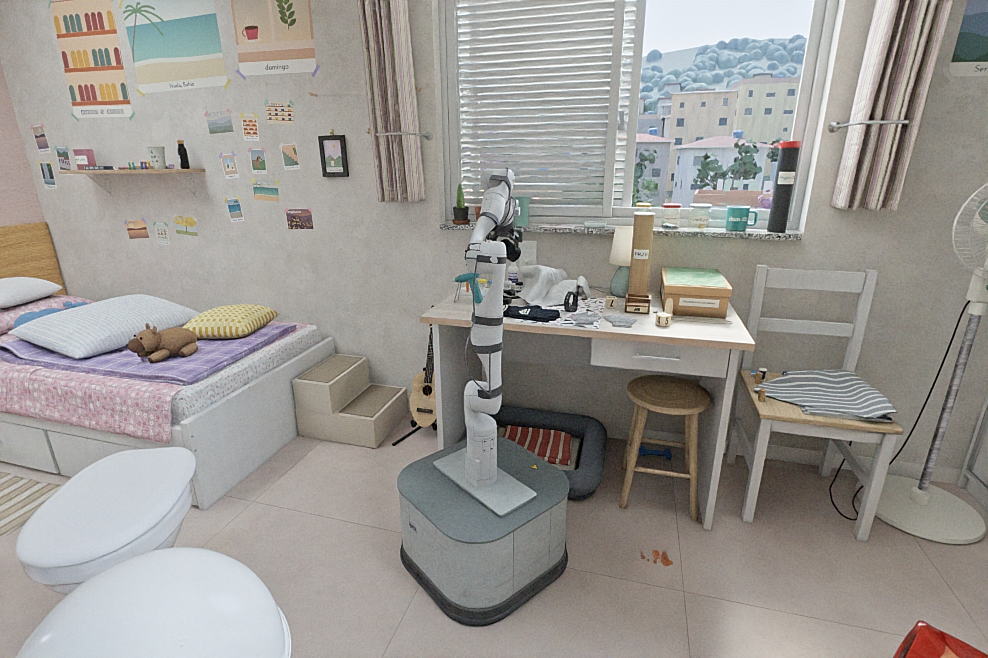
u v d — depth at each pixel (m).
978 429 1.921
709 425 1.844
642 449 2.248
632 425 2.050
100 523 1.233
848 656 1.332
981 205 1.459
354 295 2.572
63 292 3.139
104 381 1.939
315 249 2.555
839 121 1.782
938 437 1.781
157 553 0.738
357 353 2.676
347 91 2.258
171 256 2.836
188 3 2.344
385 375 2.668
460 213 2.233
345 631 1.422
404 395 2.588
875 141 1.673
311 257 2.576
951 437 1.988
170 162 2.645
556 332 1.679
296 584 1.583
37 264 2.987
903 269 1.863
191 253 2.789
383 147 2.162
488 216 1.455
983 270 1.573
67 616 0.632
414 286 2.460
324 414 2.355
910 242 1.831
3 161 2.814
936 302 1.865
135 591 0.654
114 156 2.737
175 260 2.837
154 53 2.474
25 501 1.971
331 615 1.473
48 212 3.005
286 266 2.636
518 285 2.239
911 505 1.853
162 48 2.453
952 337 1.736
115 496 1.324
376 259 2.474
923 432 2.012
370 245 2.460
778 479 2.077
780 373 2.100
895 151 1.658
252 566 1.655
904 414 2.012
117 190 2.803
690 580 1.583
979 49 1.616
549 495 1.527
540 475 1.624
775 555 1.679
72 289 3.146
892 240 1.845
